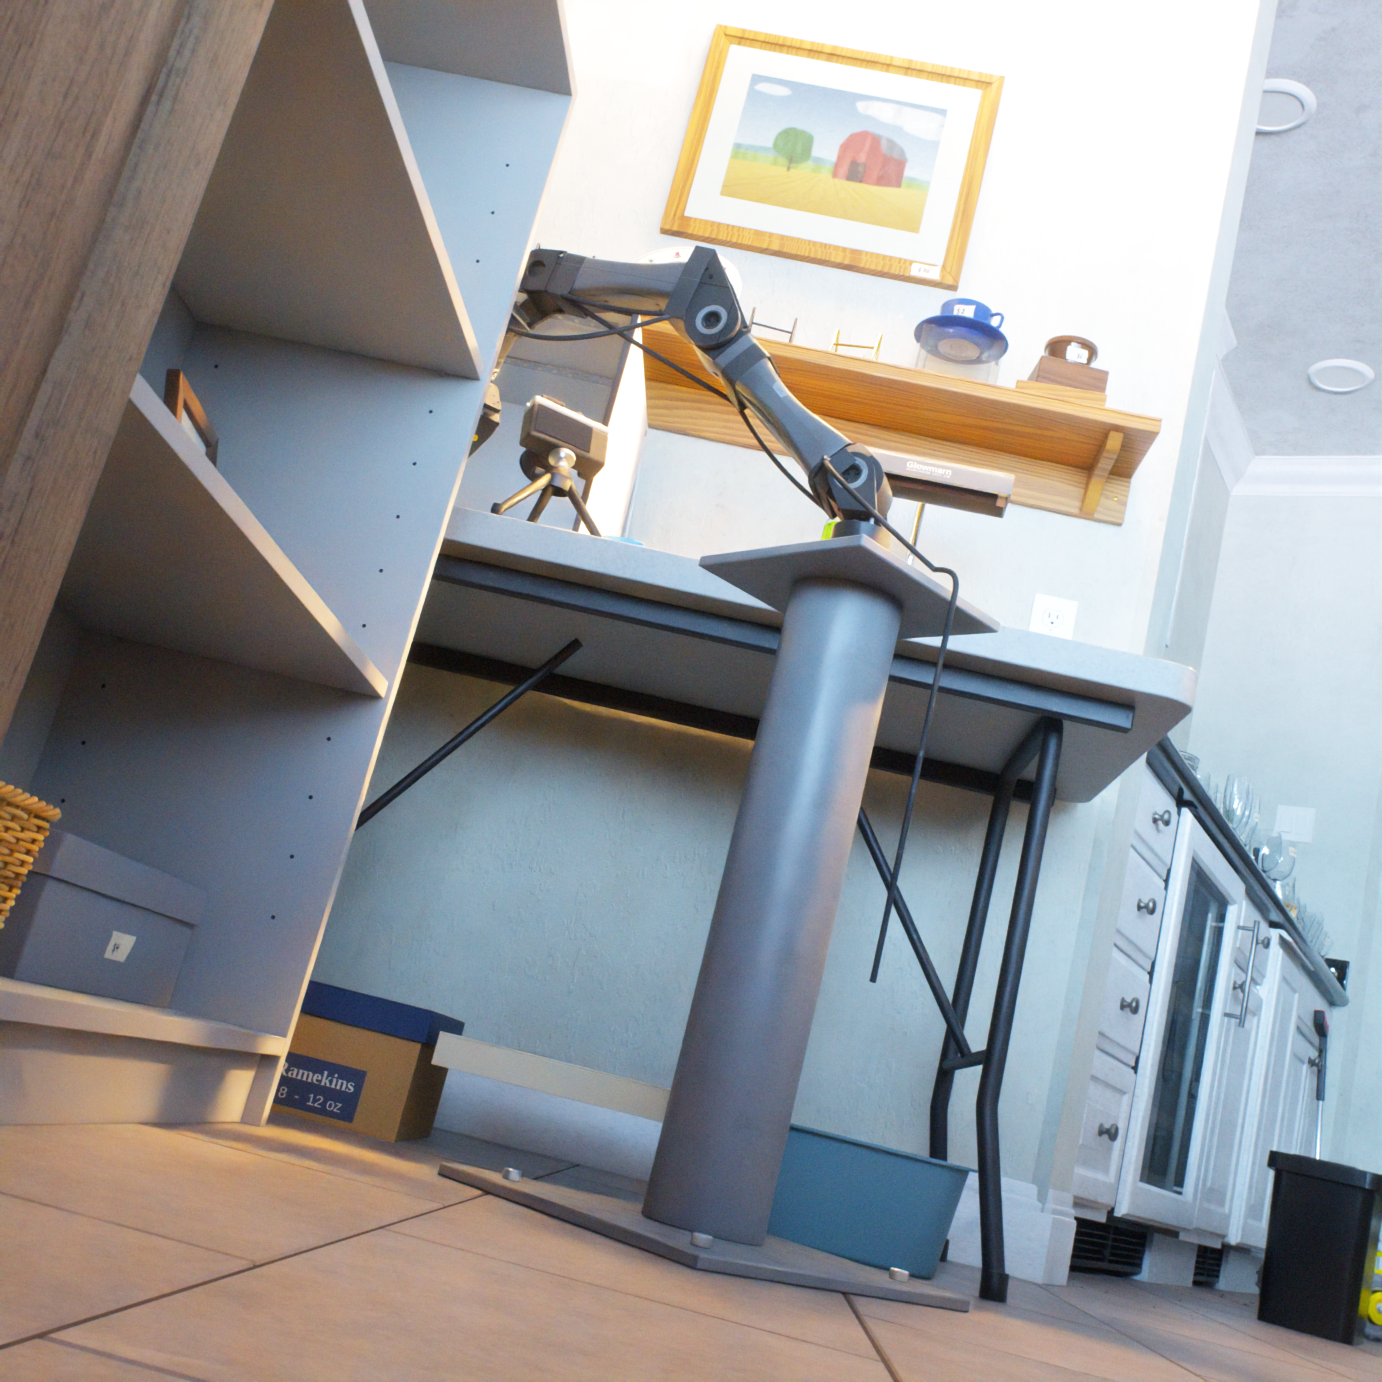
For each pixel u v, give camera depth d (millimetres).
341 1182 1204
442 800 2429
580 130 2738
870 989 2328
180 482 1082
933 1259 1728
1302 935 3900
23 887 1227
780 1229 1728
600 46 2782
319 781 1606
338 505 1687
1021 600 2479
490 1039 2330
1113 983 2554
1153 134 2692
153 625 1556
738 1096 1445
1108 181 2671
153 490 1116
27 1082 1048
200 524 1170
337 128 1300
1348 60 3494
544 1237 1179
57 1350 494
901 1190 1728
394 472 1695
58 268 689
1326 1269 2743
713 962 1501
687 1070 1475
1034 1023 2306
